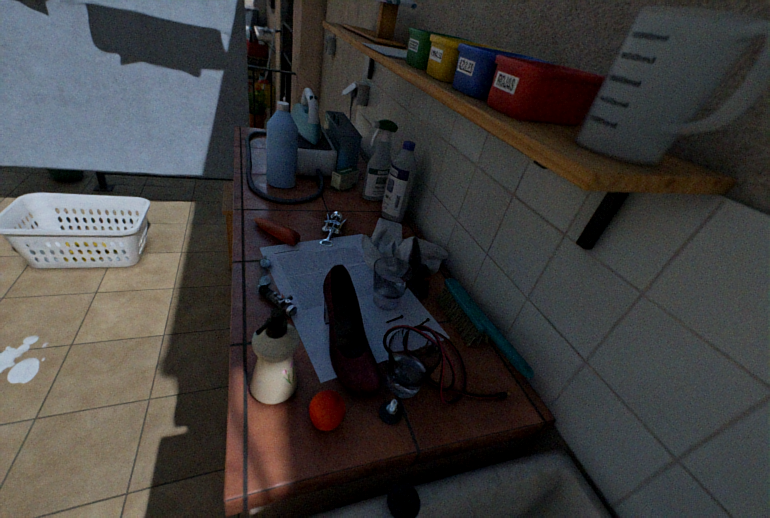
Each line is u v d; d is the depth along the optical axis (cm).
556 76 45.7
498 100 51.2
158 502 117.4
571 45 60.6
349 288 70.8
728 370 42.1
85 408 136.6
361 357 61.9
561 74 45.8
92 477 120.2
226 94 208.3
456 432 58.7
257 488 47.5
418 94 110.5
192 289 193.9
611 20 54.4
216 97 208.0
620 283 52.8
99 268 194.9
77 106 193.7
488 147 79.7
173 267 205.2
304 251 91.5
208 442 133.6
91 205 204.9
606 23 55.1
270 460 50.4
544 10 65.7
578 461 61.8
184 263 209.6
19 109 188.3
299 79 245.0
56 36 176.4
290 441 52.8
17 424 129.5
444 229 98.2
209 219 250.8
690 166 42.9
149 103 200.6
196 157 225.0
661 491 49.4
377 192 120.6
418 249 91.2
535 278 67.8
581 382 59.5
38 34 174.5
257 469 49.2
